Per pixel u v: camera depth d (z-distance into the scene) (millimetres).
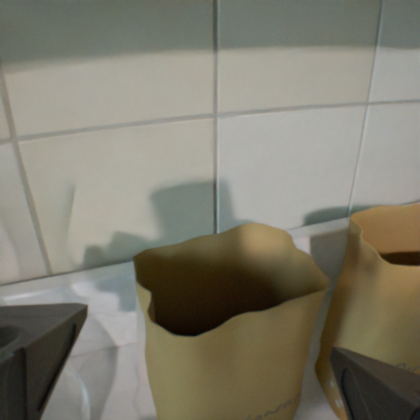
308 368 305
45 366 83
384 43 303
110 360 314
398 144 363
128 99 259
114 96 255
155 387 209
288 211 357
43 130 250
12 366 65
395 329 206
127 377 299
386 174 377
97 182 281
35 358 76
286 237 216
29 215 275
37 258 294
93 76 244
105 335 315
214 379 172
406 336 208
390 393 85
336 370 116
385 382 88
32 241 286
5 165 251
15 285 280
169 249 207
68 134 259
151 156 285
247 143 307
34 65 228
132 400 280
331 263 366
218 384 175
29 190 268
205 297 236
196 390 173
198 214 325
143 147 280
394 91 331
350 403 104
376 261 198
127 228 308
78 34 228
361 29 290
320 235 342
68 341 104
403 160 377
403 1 289
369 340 217
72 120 253
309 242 341
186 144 290
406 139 364
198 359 158
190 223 326
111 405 276
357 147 348
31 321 86
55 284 282
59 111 247
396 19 295
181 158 294
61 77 237
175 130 282
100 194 286
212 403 180
